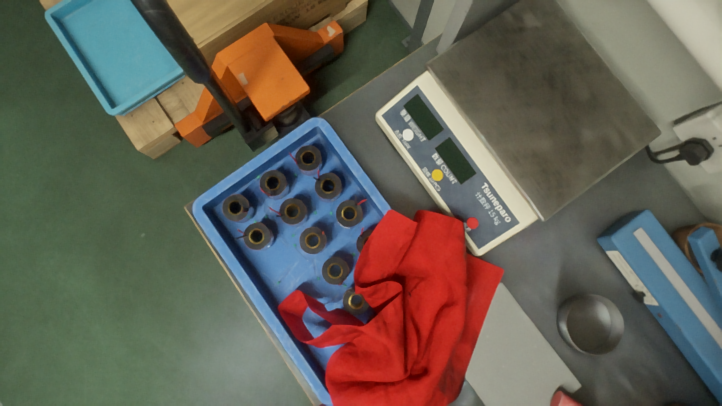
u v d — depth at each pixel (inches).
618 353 34.58
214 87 41.70
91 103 67.97
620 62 35.61
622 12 32.73
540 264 35.39
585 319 34.81
